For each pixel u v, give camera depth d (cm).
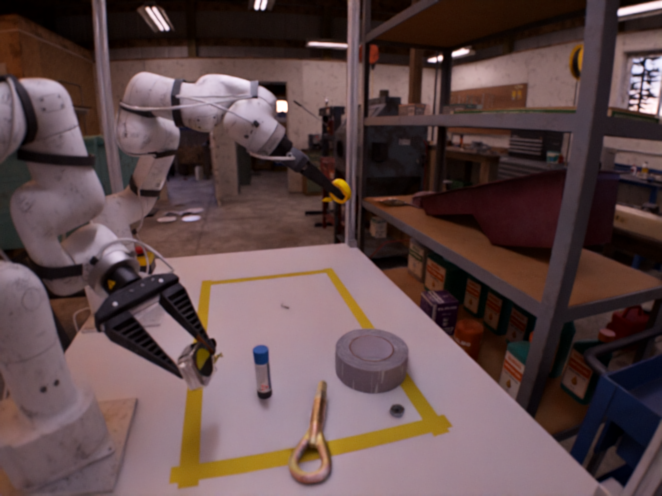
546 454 46.6
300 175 690.4
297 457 46.2
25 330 36.5
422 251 172.0
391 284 102.5
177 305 50.9
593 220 84.0
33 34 343.3
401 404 57.6
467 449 48.5
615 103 360.7
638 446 53.4
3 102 31.7
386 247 342.0
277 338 76.0
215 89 65.4
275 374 64.7
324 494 42.2
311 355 70.5
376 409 56.6
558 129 62.9
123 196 78.3
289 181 689.1
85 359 66.2
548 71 446.9
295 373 65.1
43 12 481.9
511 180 92.9
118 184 106.6
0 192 145.8
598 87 53.5
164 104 64.1
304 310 87.8
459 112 117.7
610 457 130.5
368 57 155.5
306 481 43.2
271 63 610.3
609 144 377.0
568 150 434.7
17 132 33.9
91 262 47.2
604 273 86.1
